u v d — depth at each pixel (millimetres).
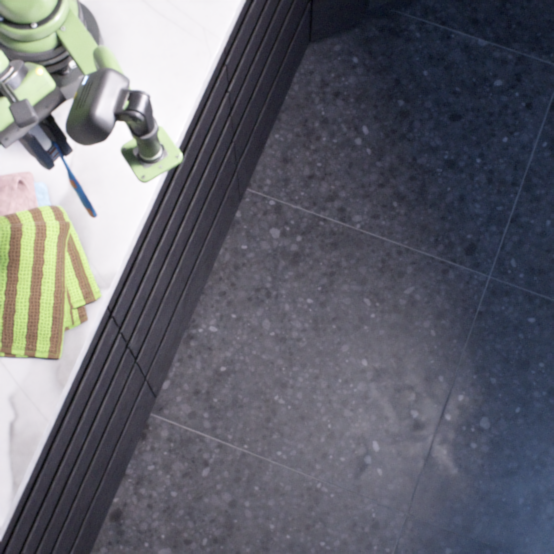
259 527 2531
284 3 2314
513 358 2644
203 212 2279
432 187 2776
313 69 2877
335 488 2556
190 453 2582
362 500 2547
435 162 2797
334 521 2533
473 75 2869
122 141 1777
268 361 2646
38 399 1652
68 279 1685
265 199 2770
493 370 2636
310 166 2796
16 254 1638
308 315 2680
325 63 2882
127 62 1819
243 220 2754
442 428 2595
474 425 2597
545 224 2745
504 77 2866
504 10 2925
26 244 1646
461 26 2912
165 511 2543
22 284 1645
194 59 1820
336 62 2883
